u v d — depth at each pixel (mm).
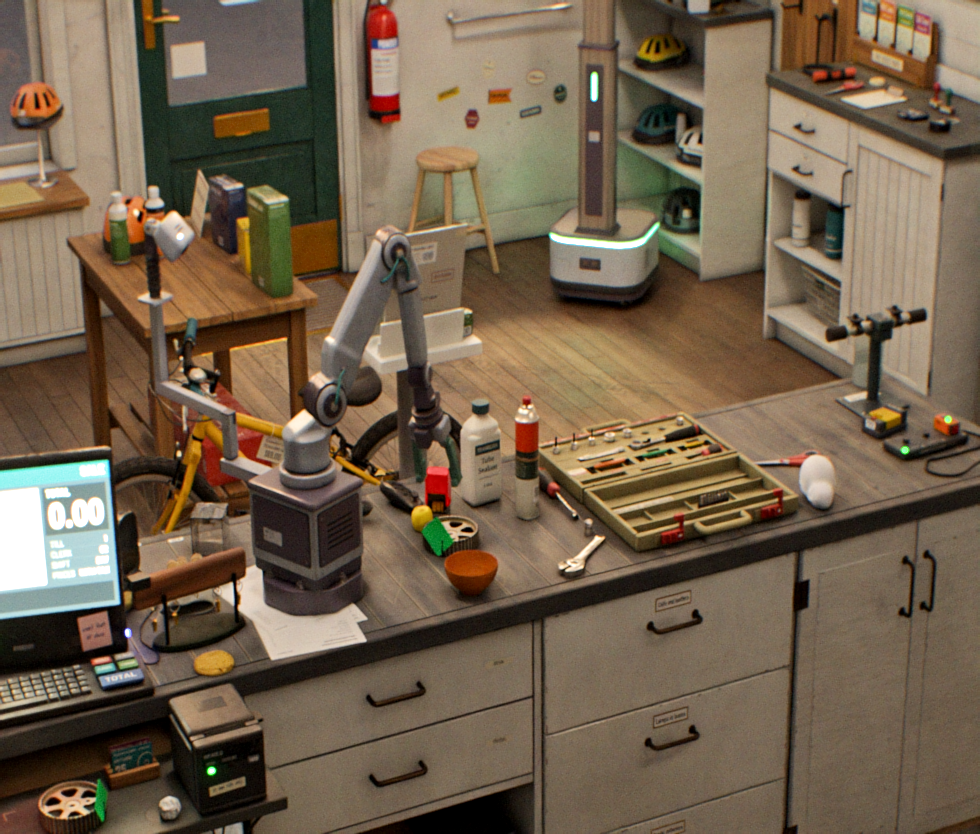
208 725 3995
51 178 8570
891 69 8086
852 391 5399
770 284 8488
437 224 9562
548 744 4611
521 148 9629
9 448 7798
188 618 4410
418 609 4417
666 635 4654
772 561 4716
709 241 9148
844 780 5029
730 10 8908
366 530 4759
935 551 4914
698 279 9229
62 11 8503
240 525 4799
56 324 8527
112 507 4185
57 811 4030
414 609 4418
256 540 4437
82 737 4090
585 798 4706
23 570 4177
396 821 4518
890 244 7627
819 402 5341
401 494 4831
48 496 4156
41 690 4101
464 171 9542
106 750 4221
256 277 6771
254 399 8152
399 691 4406
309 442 4327
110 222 6977
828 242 8178
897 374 7709
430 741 4483
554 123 9661
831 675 4900
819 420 5239
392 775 4469
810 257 8223
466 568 4516
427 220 9353
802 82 8053
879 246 7693
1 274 8360
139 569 4607
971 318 7530
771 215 8380
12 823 3998
